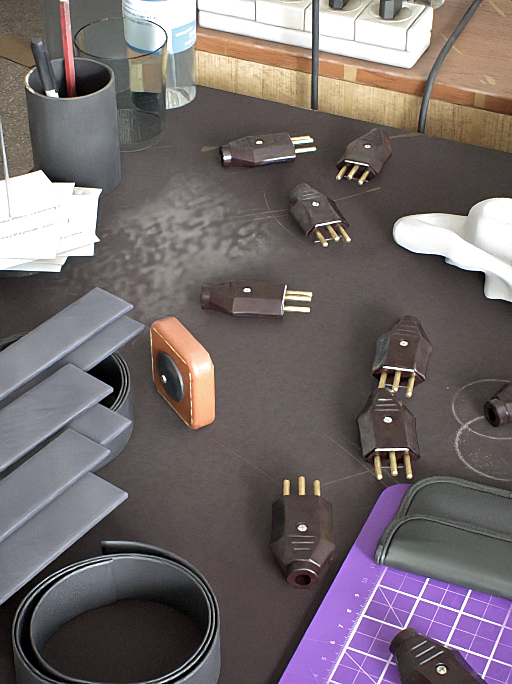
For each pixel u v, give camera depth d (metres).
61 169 1.136
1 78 2.933
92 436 0.858
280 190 1.169
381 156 1.182
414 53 1.287
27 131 2.760
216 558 0.845
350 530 0.863
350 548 0.852
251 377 0.979
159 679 0.730
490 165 1.200
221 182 1.179
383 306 1.043
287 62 1.329
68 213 1.089
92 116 1.111
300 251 1.099
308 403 0.957
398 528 0.844
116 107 1.140
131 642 0.795
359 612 0.808
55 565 0.841
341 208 1.147
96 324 0.940
